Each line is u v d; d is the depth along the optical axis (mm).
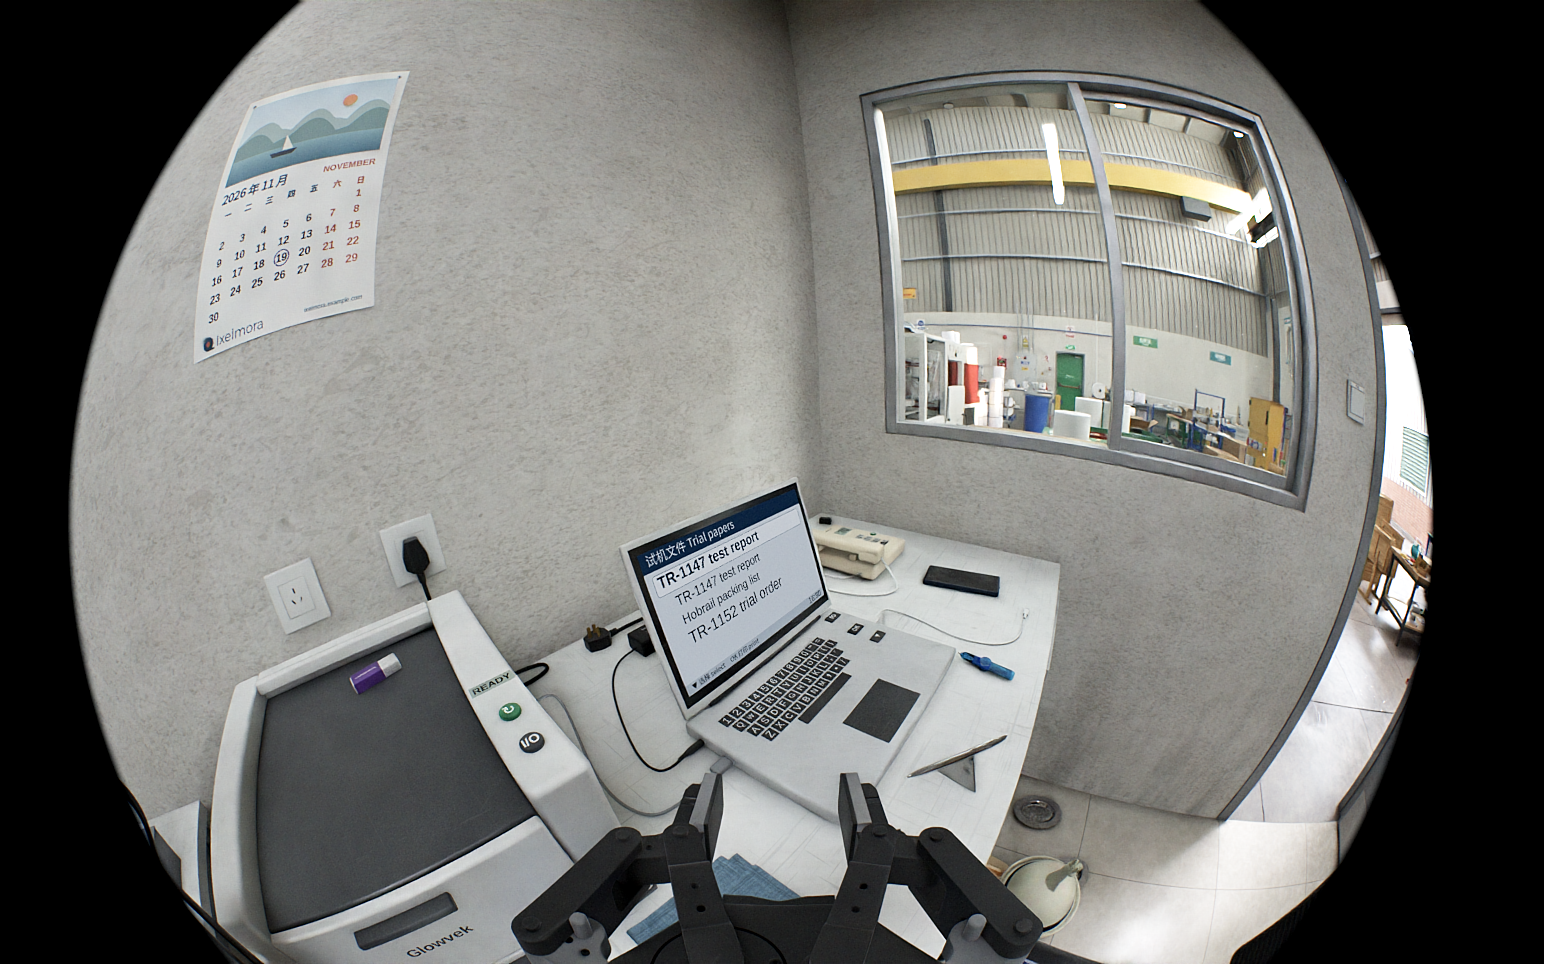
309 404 316
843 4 589
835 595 814
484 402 520
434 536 488
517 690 279
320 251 261
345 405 360
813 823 366
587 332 623
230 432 221
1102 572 779
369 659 326
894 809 369
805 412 1137
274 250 200
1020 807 904
